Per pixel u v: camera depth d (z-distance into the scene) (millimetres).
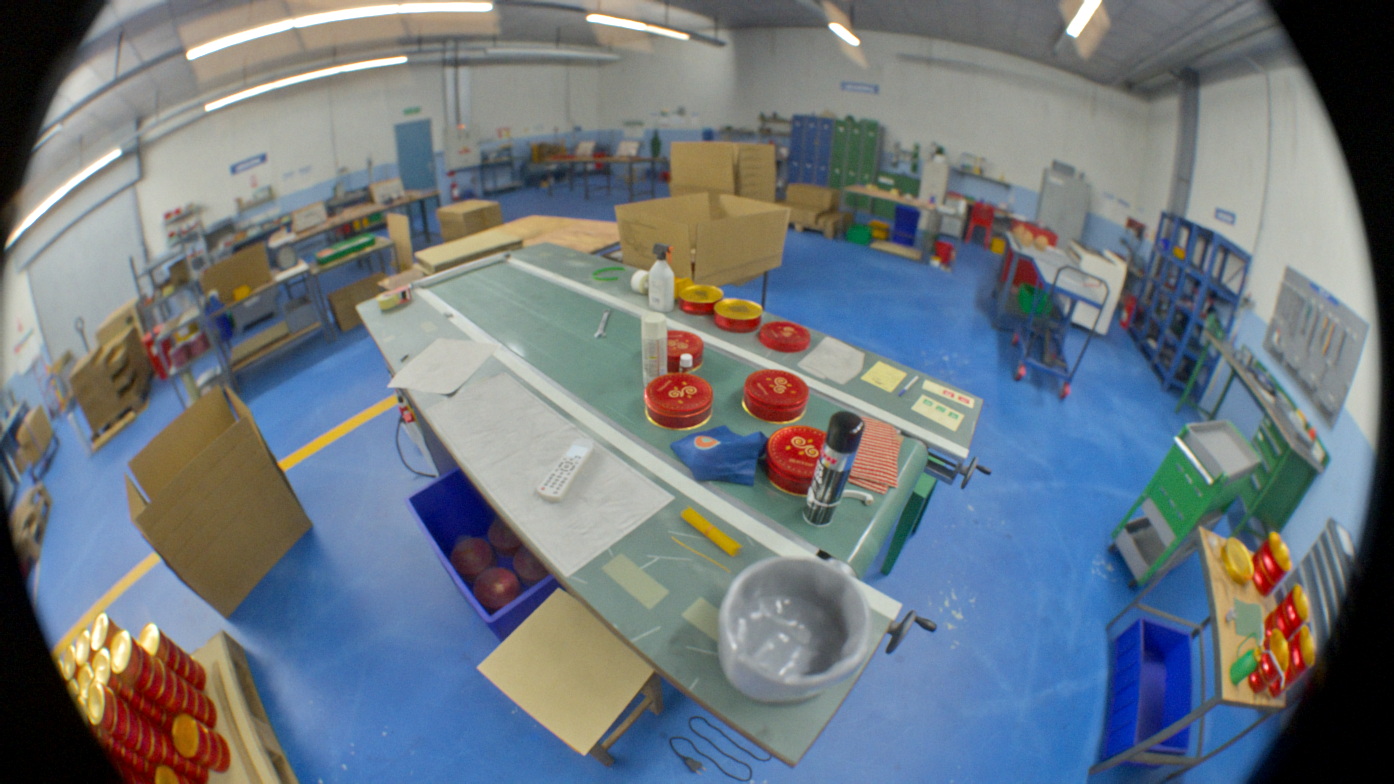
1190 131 2176
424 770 772
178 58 1375
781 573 641
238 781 338
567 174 10829
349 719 830
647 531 803
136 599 661
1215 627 398
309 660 955
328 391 2399
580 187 9296
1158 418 2258
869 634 527
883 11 4953
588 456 952
